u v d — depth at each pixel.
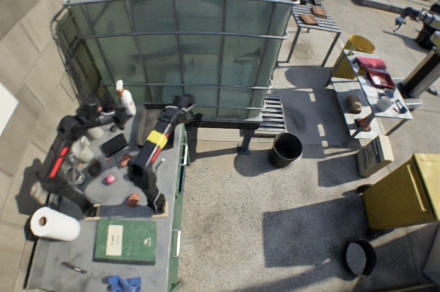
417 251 1.711
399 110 1.825
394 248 1.741
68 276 0.886
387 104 1.793
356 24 3.769
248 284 1.641
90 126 0.723
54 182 0.705
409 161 1.381
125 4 0.935
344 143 2.307
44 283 0.857
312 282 1.633
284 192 2.054
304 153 2.269
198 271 1.693
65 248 0.952
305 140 2.350
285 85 2.761
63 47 1.117
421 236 1.783
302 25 2.469
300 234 1.850
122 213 1.062
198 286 1.630
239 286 1.633
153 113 1.373
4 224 0.751
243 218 1.930
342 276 1.645
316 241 1.813
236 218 1.929
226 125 1.822
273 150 2.038
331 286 1.607
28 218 0.896
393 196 1.530
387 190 1.609
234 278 1.667
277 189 2.069
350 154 2.269
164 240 1.005
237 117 1.754
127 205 1.085
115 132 1.304
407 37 3.716
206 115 1.758
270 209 1.971
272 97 2.556
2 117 0.745
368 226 1.863
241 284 1.641
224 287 1.629
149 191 0.800
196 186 2.076
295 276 1.665
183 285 1.631
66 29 1.116
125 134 1.298
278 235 1.850
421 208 1.185
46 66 0.997
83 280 0.883
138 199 1.082
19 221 0.837
